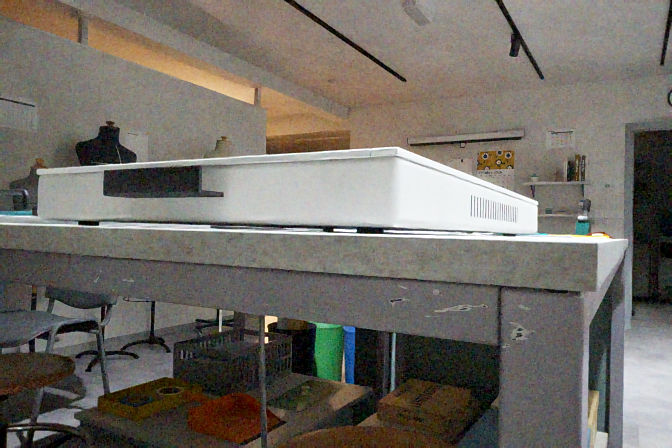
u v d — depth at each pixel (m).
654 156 8.376
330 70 5.353
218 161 0.447
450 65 5.092
